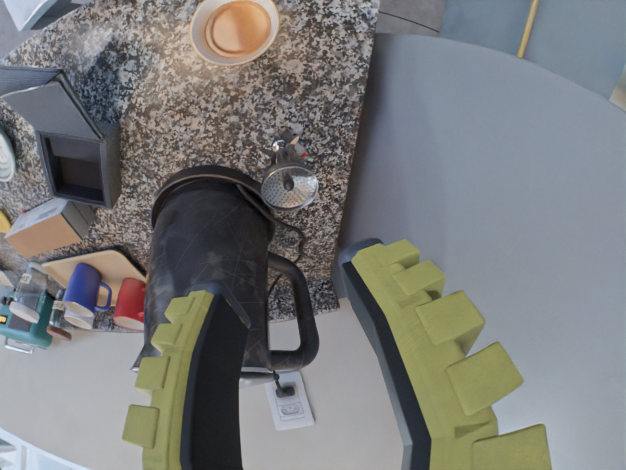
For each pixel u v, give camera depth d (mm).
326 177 287
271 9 95
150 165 190
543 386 68
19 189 87
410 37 141
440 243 177
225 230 193
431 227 186
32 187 103
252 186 243
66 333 212
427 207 188
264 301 200
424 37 126
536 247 88
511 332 103
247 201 240
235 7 92
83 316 217
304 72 176
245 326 64
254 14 102
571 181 61
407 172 208
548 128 66
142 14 71
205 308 51
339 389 351
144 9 68
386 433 287
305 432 283
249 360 142
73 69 65
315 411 316
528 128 78
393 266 50
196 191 204
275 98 189
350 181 365
